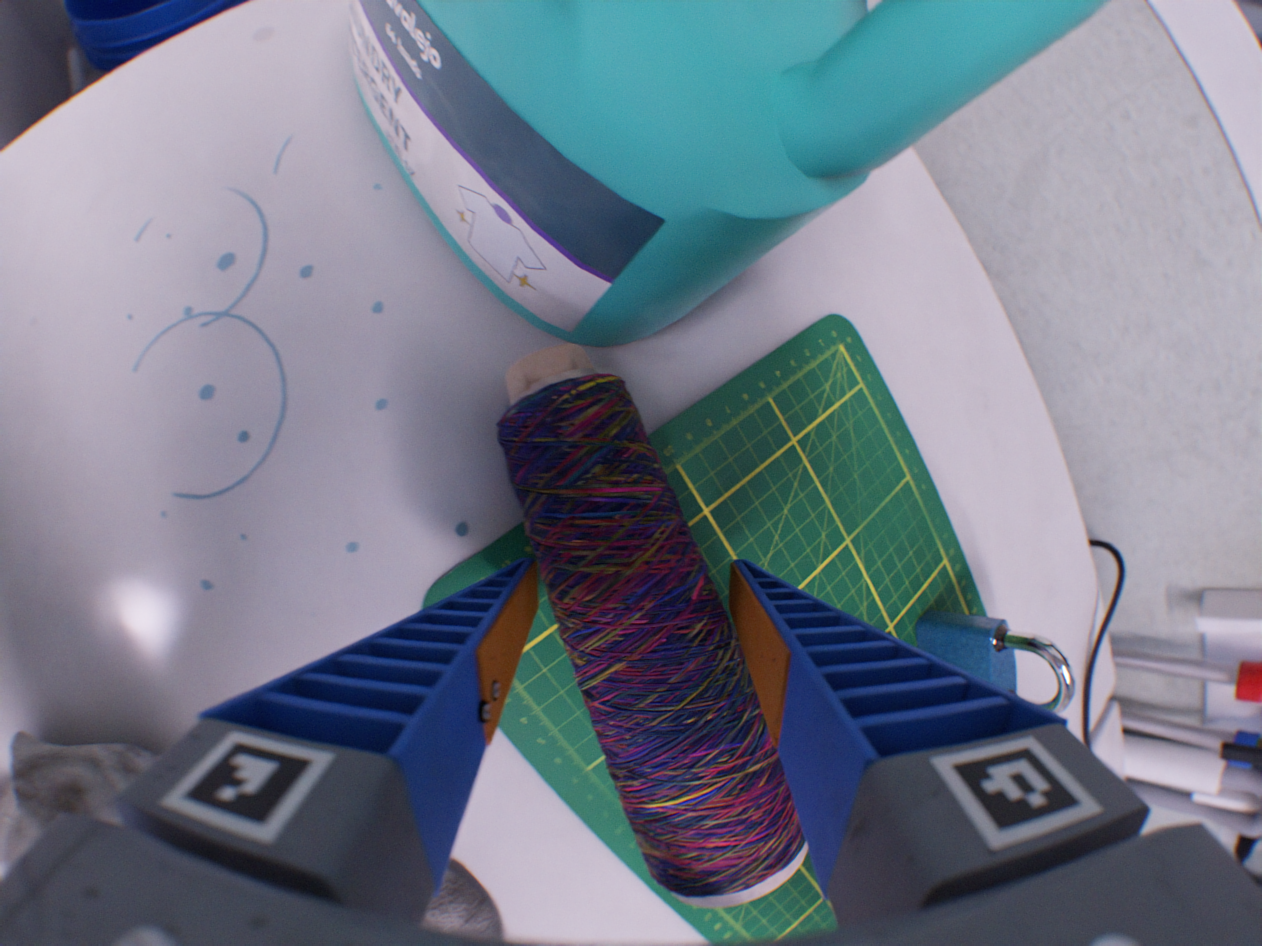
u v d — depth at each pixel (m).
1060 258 0.275
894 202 0.267
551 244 0.135
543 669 0.179
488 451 0.182
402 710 0.082
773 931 0.201
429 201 0.164
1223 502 0.236
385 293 0.174
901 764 0.060
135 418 0.139
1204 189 0.166
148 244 0.142
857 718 0.074
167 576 0.140
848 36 0.077
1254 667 0.214
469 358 0.182
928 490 0.249
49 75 0.325
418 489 0.173
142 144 0.139
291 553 0.157
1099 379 0.294
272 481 0.156
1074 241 0.260
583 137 0.095
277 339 0.160
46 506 0.123
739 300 0.222
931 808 0.051
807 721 0.088
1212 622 0.244
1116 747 0.344
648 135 0.092
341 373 0.167
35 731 0.110
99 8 0.283
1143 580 0.322
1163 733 0.312
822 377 0.230
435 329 0.179
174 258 0.146
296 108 0.164
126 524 0.136
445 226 0.167
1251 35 0.093
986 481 0.272
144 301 0.142
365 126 0.173
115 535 0.134
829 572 0.223
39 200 0.121
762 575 0.152
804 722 0.089
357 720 0.073
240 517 0.152
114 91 0.132
